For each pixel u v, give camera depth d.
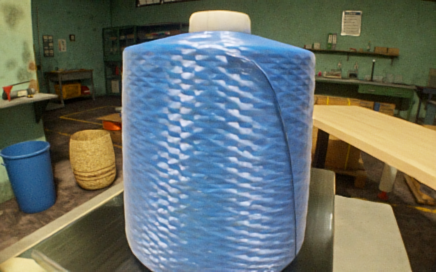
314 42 4.959
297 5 4.892
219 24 0.146
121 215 0.226
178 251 0.137
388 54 4.250
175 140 0.122
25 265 0.199
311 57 0.136
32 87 1.834
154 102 0.123
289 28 5.084
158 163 0.129
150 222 0.141
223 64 0.111
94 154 1.874
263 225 0.135
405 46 4.268
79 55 6.154
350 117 1.399
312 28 4.900
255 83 0.115
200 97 0.115
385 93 4.033
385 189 1.888
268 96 0.119
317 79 4.456
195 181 0.124
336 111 1.560
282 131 0.127
